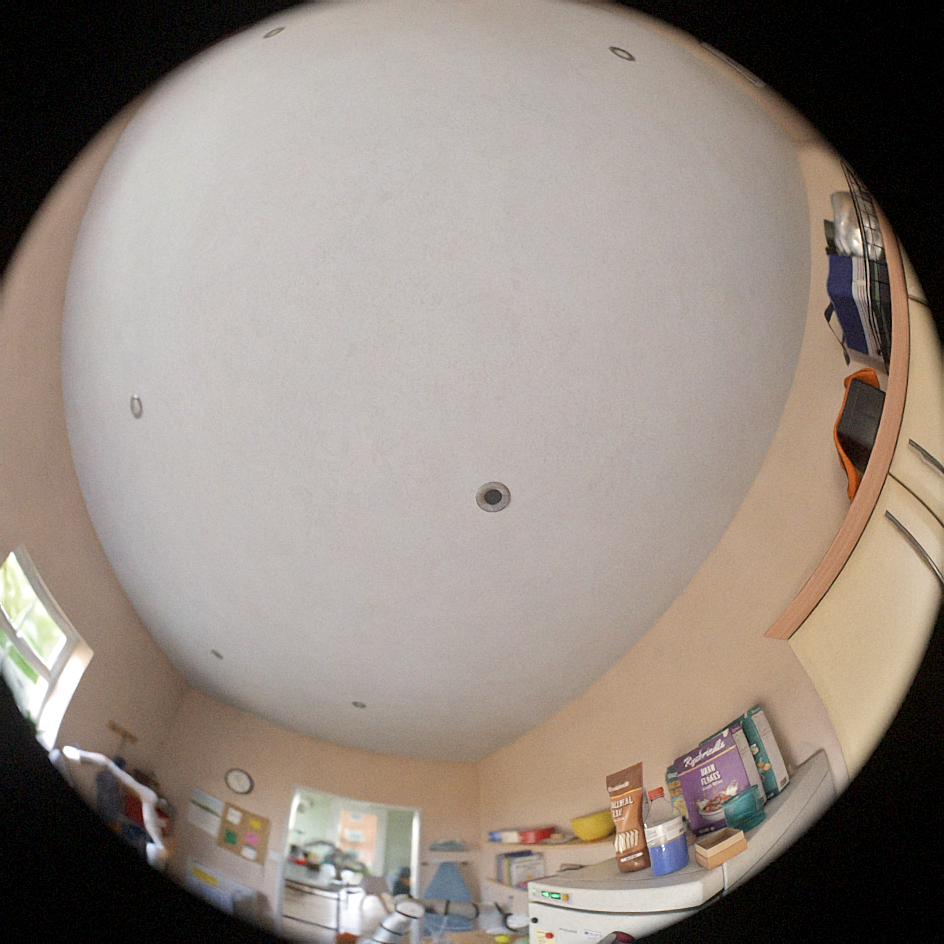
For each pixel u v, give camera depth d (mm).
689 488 735
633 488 732
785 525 563
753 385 588
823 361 419
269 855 596
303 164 371
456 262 507
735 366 571
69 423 578
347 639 1018
